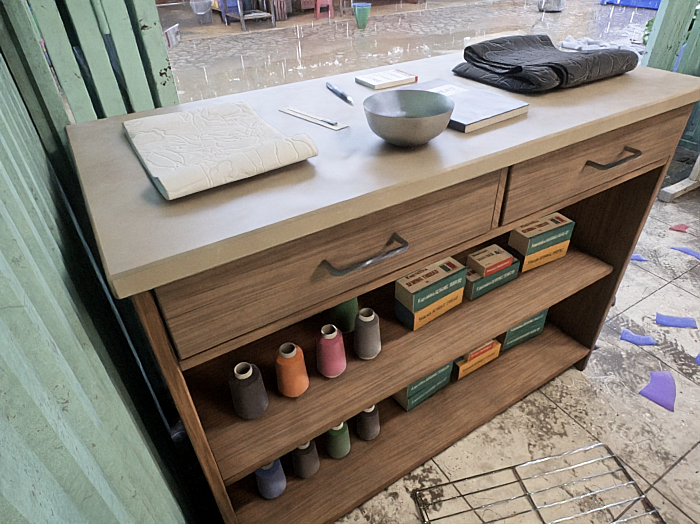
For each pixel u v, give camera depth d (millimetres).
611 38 5385
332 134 697
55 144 807
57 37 819
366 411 1046
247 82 4229
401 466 1043
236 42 5731
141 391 838
